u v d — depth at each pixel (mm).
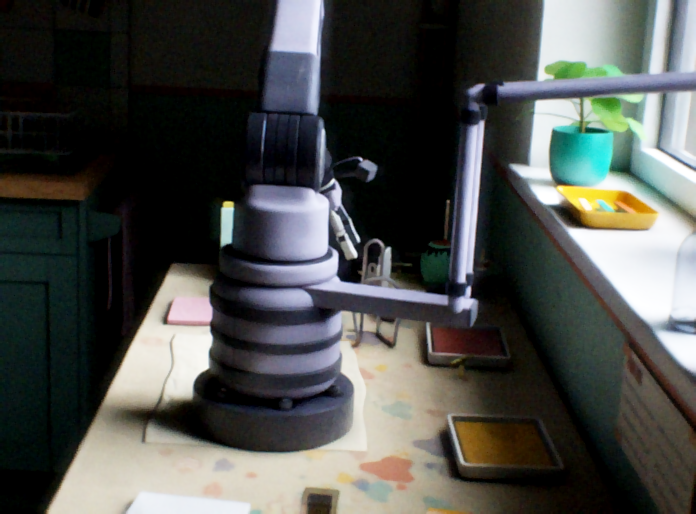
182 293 1951
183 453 1335
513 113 2131
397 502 1242
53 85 3196
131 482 1256
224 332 1361
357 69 3206
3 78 3188
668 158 1812
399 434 1420
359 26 3177
